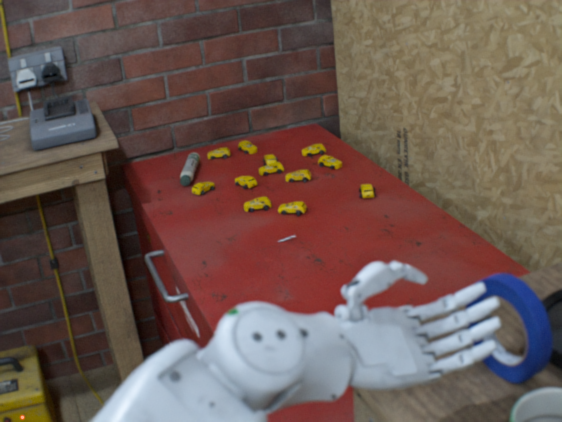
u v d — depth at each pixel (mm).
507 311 894
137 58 1956
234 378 560
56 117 1649
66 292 2135
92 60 1917
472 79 1523
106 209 1711
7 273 2044
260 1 2018
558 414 617
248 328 575
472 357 681
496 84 1445
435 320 896
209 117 2100
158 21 1942
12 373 1892
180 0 1938
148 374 525
